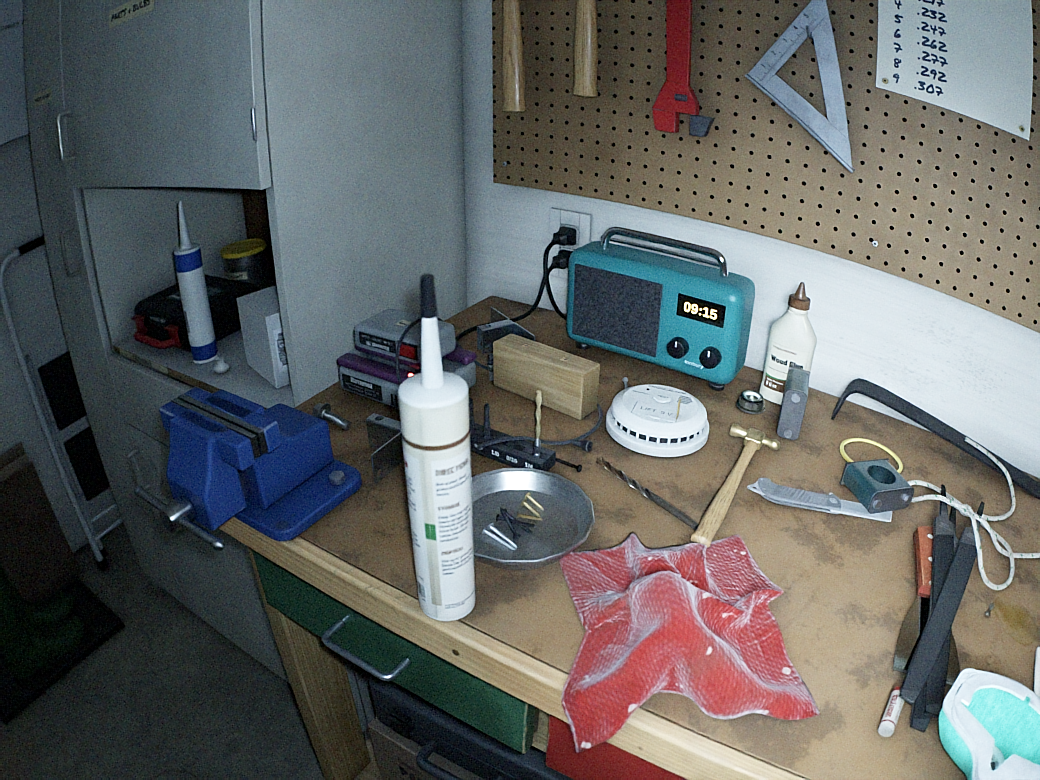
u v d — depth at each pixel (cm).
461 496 55.8
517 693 60.9
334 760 117.2
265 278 147.0
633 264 92.5
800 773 49.1
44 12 87.3
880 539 70.7
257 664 171.7
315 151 84.6
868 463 76.6
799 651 59.1
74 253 119.5
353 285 101.0
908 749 49.4
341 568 68.4
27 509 176.4
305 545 71.0
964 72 58.0
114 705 157.6
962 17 53.3
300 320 94.8
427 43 91.8
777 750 51.0
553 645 60.7
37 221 152.1
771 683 56.0
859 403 94.2
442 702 76.3
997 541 69.7
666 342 95.0
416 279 112.5
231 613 155.9
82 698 158.2
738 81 77.5
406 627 65.6
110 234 119.7
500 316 106.9
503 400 93.3
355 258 99.2
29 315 161.9
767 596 62.5
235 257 139.7
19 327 160.3
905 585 64.9
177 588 172.0
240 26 67.4
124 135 90.9
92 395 146.0
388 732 110.9
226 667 170.3
